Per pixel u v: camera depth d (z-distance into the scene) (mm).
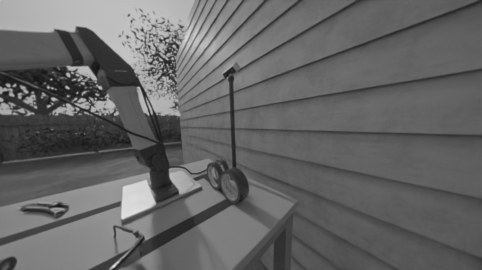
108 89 297
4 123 3699
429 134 300
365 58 379
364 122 394
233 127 480
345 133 443
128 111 318
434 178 295
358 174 422
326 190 504
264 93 724
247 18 770
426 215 310
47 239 227
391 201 360
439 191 294
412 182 323
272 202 338
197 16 1398
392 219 358
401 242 349
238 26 841
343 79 427
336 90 445
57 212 292
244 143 917
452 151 275
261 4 676
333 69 449
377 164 378
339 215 476
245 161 928
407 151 329
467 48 247
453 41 259
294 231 642
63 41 216
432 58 282
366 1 363
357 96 405
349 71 412
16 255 195
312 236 568
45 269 176
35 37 195
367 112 387
